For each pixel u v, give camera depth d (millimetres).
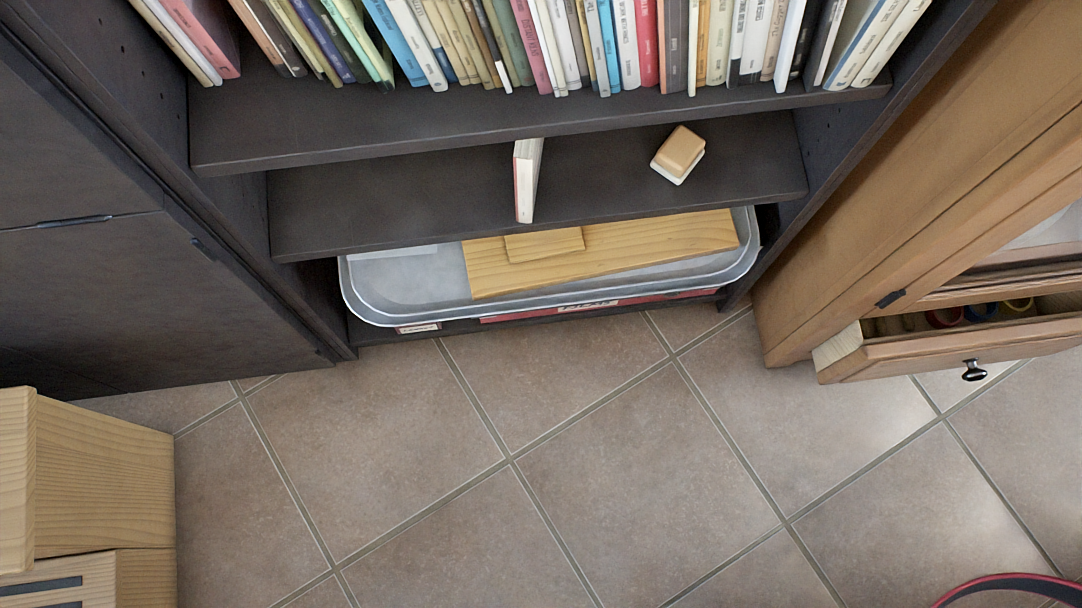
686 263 1027
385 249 925
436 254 1025
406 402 1351
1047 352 1222
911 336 1117
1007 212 733
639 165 936
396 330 1273
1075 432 1354
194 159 687
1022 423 1357
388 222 914
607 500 1316
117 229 712
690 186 930
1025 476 1335
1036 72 623
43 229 692
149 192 662
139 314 933
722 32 634
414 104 703
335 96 704
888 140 863
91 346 1024
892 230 879
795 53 671
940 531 1311
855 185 953
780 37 651
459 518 1306
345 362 1366
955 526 1314
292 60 682
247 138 693
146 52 629
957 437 1351
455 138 700
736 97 709
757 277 1213
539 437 1340
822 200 940
